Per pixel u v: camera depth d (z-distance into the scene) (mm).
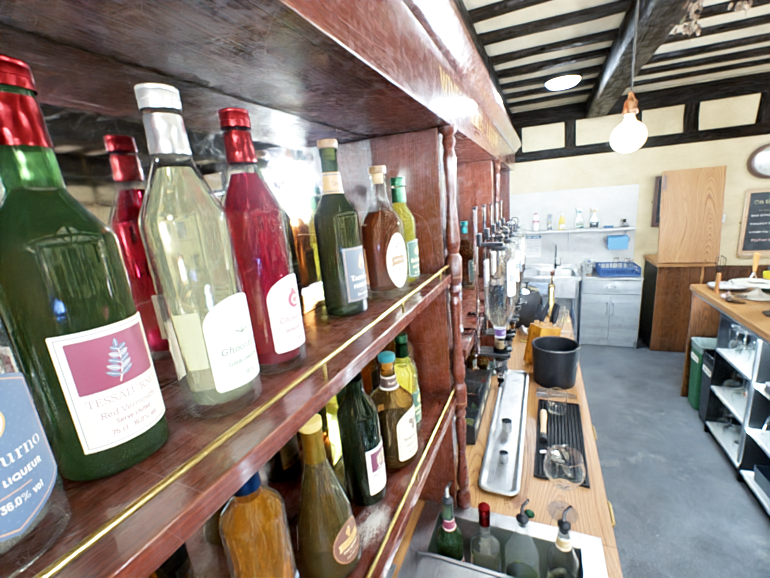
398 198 783
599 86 3281
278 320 412
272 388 392
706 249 3730
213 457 286
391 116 701
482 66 959
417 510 1111
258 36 344
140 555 210
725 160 3957
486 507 952
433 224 901
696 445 2641
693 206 3722
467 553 1097
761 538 1929
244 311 351
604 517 1036
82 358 251
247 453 288
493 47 2554
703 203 3688
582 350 4344
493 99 1248
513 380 1830
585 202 4552
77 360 250
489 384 1730
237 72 426
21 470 201
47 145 247
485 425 1496
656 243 4390
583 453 1289
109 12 286
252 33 338
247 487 386
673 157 4116
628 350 4245
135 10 286
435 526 1056
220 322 326
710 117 3911
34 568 204
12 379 203
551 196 4676
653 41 2141
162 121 297
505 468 1246
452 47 749
